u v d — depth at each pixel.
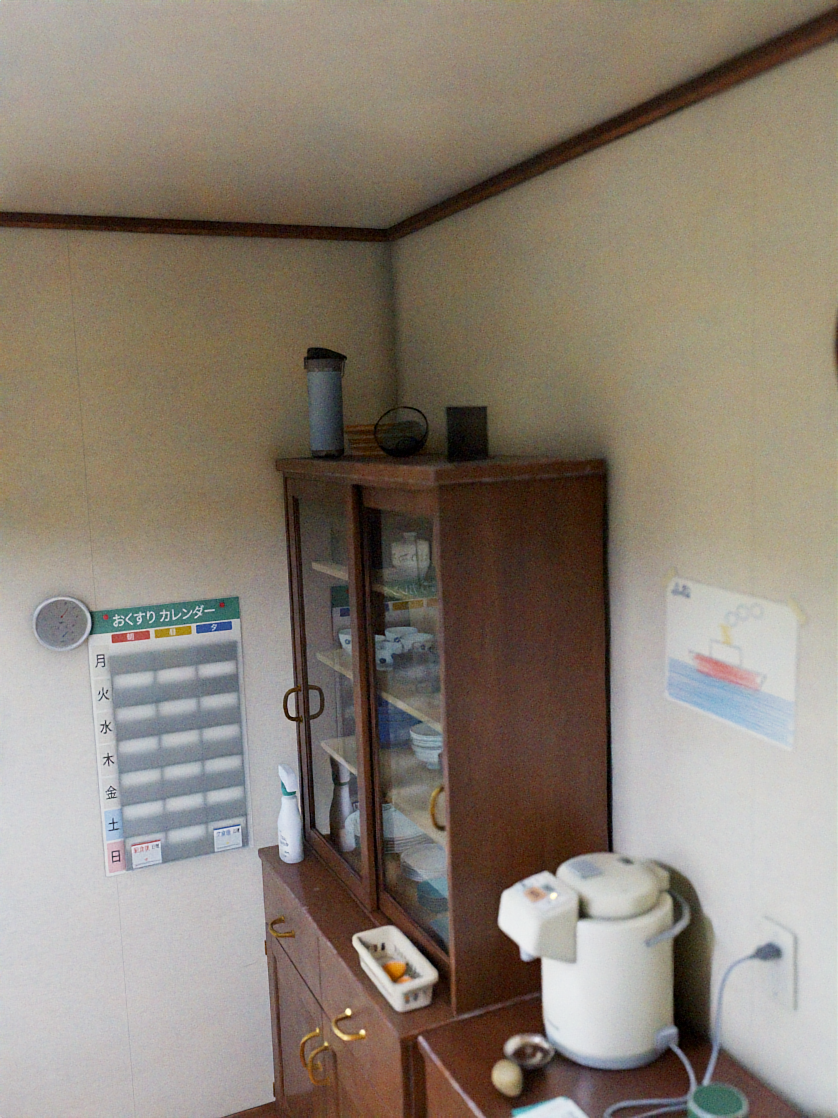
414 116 1.691
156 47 1.347
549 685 1.859
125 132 1.720
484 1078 1.635
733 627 1.598
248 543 2.599
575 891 1.656
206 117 1.655
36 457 2.375
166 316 2.464
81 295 2.381
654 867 1.743
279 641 2.658
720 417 1.587
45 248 2.340
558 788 1.889
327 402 2.398
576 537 1.852
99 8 1.218
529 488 1.803
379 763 2.211
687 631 1.702
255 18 1.265
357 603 2.153
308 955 2.291
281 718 2.681
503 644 1.812
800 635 1.472
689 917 1.692
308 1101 2.401
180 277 2.468
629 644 1.857
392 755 2.496
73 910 2.509
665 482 1.724
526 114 1.703
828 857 1.459
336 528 2.499
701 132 1.572
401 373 2.687
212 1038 2.688
